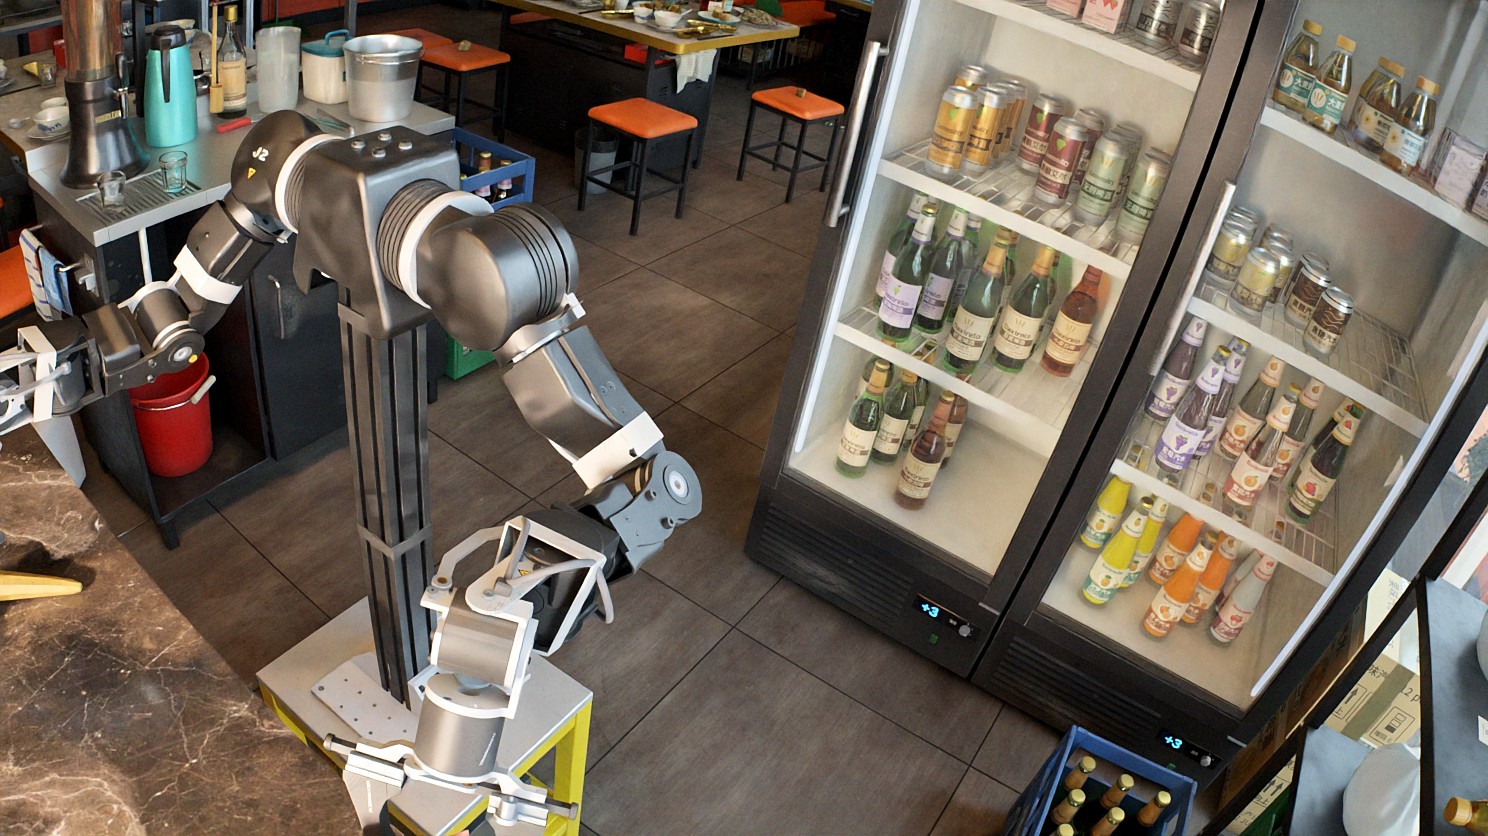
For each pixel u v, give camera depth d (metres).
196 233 0.817
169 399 1.763
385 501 0.935
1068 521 1.652
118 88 1.379
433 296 0.718
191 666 0.806
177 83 1.620
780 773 1.735
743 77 5.787
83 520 0.915
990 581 1.813
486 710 0.559
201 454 1.931
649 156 3.876
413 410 0.919
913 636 1.998
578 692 1.250
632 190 3.893
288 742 0.771
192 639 0.832
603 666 1.875
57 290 1.480
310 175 0.732
